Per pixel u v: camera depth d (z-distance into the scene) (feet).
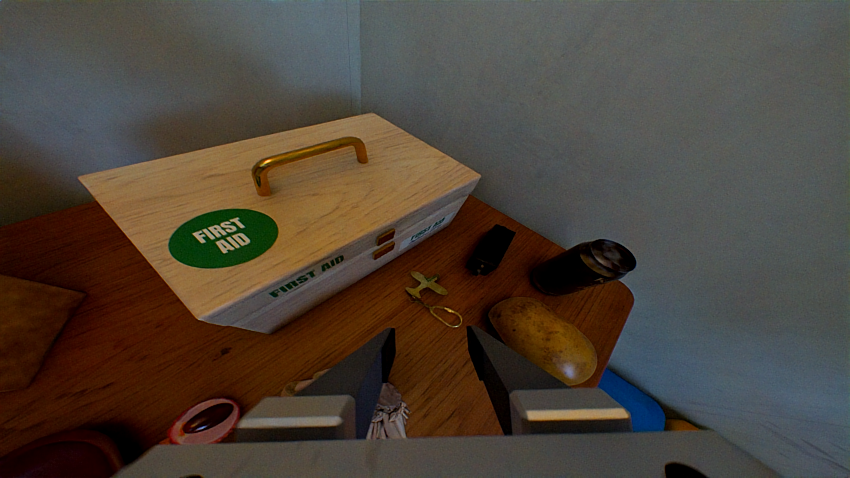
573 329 0.690
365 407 0.280
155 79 0.844
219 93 0.994
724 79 0.632
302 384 0.599
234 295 0.463
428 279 0.926
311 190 0.660
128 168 0.601
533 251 1.152
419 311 0.880
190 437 0.538
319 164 0.729
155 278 0.797
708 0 0.569
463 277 0.999
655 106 0.742
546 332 0.682
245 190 0.621
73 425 0.570
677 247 0.980
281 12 0.925
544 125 0.964
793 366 1.028
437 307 0.901
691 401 1.562
